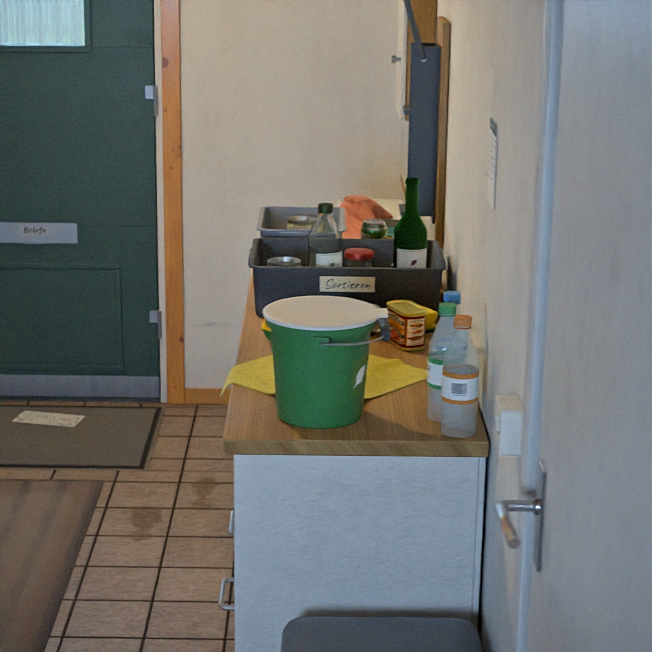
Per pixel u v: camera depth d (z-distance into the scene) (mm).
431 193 3672
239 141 5221
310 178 5260
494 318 2615
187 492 4698
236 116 5197
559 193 1944
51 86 5168
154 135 5219
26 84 5166
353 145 5227
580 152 1792
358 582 2716
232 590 4058
